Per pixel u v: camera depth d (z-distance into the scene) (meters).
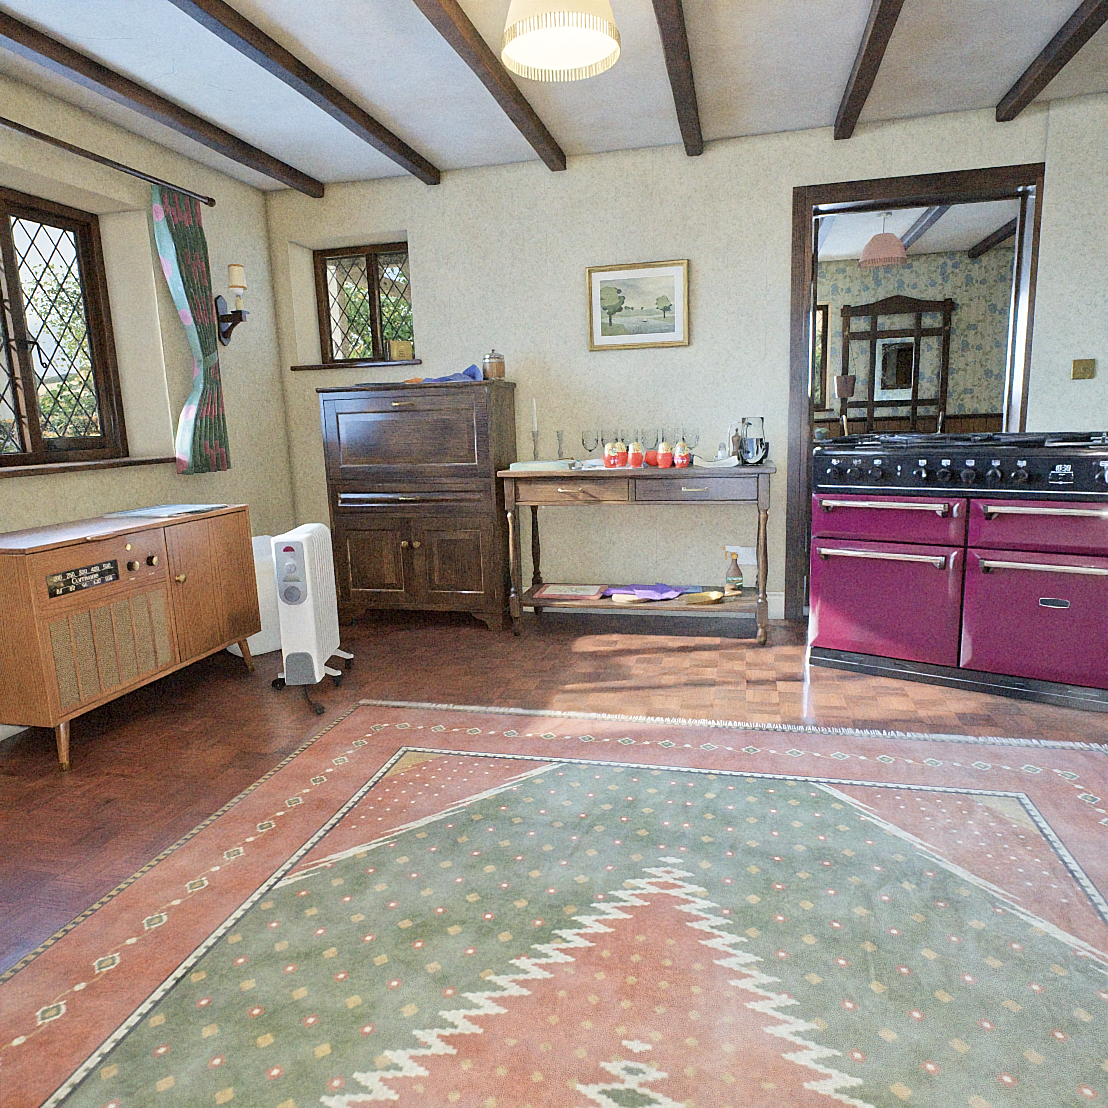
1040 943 1.483
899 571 2.850
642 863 1.789
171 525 2.796
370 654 3.477
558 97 2.997
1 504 2.650
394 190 3.919
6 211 2.956
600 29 1.822
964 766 2.211
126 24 2.348
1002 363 6.409
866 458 2.854
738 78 2.879
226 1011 1.380
